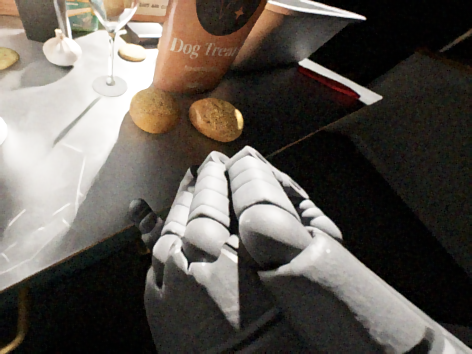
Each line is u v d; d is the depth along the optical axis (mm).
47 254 115
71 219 131
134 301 667
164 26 214
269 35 299
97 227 131
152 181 164
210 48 229
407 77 1038
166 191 160
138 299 672
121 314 638
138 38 370
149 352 588
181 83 262
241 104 289
